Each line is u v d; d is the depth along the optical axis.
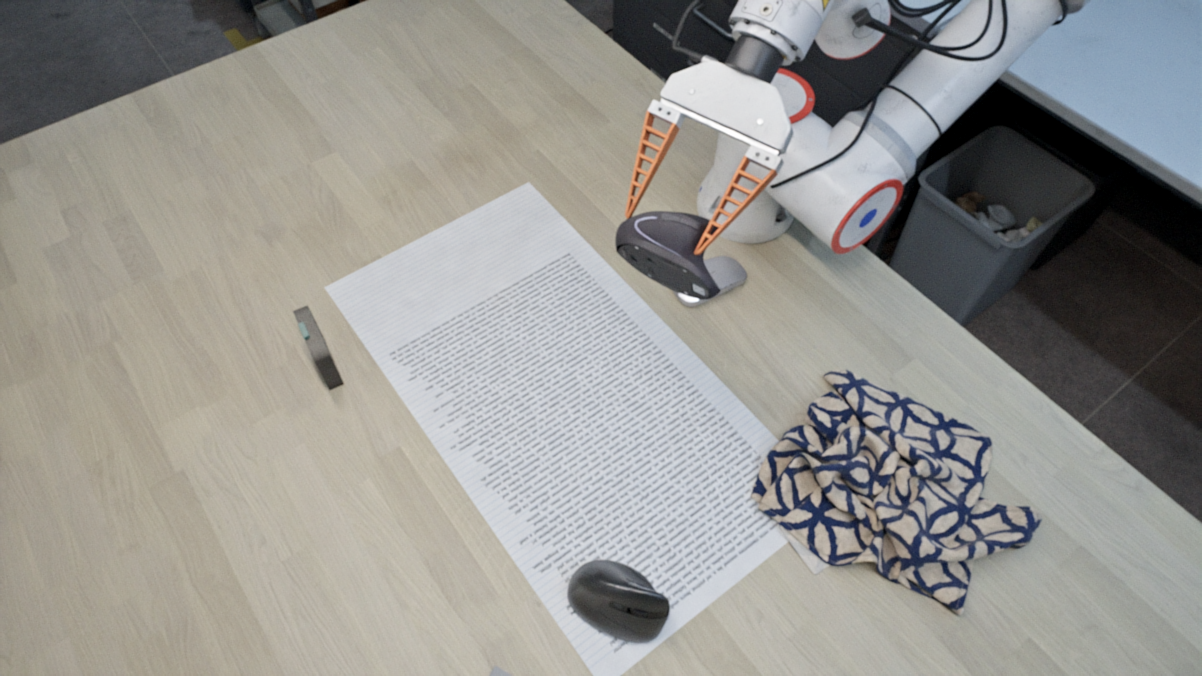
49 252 1.186
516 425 1.022
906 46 1.610
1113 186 1.933
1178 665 0.857
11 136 2.411
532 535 0.940
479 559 0.924
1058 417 1.026
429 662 0.861
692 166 1.284
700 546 0.932
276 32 2.394
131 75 2.570
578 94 1.383
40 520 0.952
